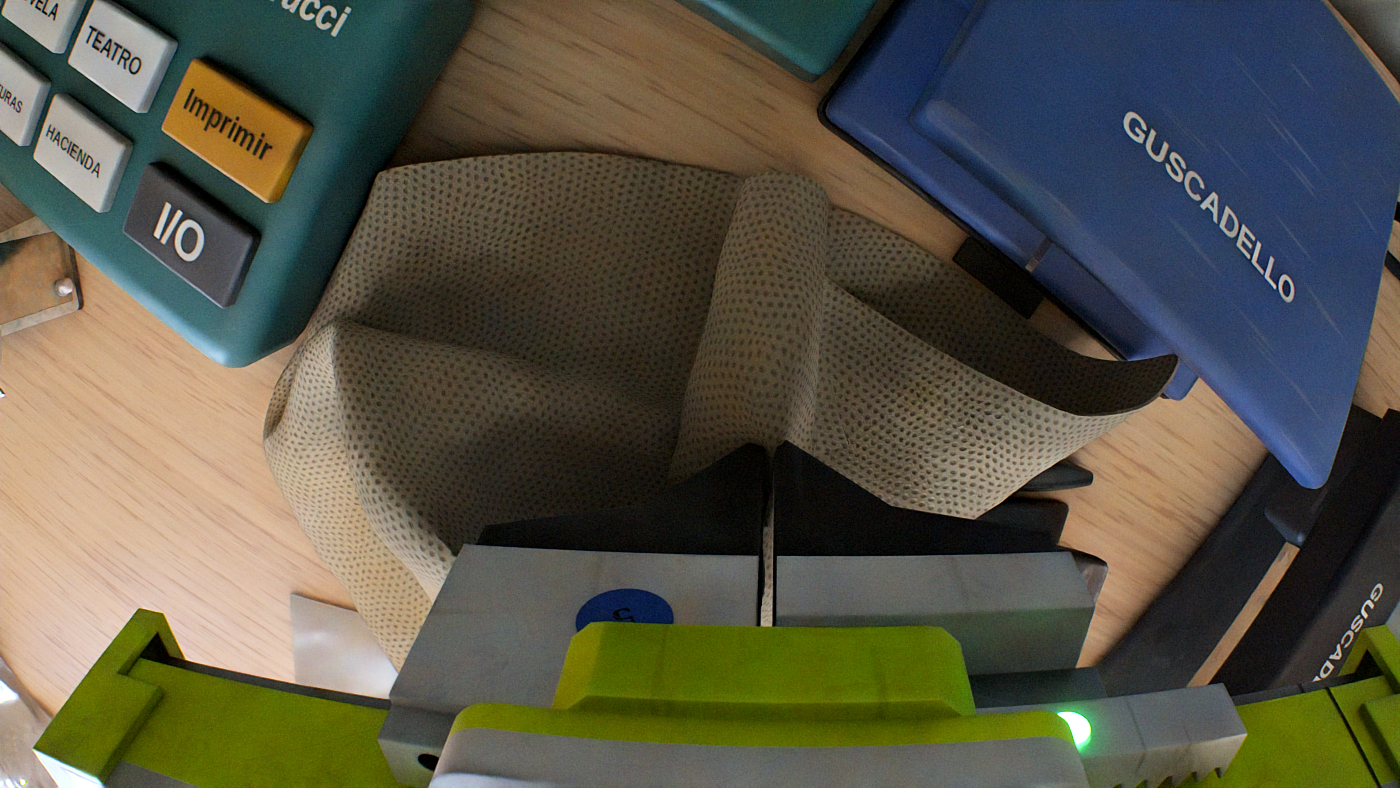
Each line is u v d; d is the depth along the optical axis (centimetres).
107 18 12.2
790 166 17.7
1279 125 11.7
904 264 18.2
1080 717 7.3
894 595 9.1
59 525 20.4
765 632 6.9
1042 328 18.7
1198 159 11.1
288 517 20.2
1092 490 19.9
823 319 18.3
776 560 10.2
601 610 8.9
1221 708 7.1
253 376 19.0
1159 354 17.6
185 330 14.7
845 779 5.6
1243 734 6.7
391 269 17.0
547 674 8.0
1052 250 16.9
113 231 14.0
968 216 16.8
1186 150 11.1
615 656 6.6
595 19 16.8
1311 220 11.8
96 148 13.1
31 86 12.5
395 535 13.8
